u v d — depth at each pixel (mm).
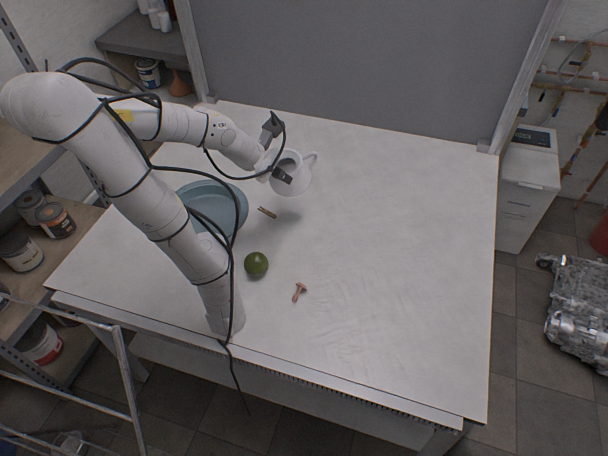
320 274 1212
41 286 1546
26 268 1565
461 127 1532
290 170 1239
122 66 2101
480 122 1495
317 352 1060
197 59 1636
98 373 1853
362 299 1156
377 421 1485
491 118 1471
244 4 1446
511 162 1951
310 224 1335
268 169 952
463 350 1057
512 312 2006
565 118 2136
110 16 1986
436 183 1444
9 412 1757
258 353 1065
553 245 2257
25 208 1640
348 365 1037
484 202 1382
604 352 1679
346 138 1612
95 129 585
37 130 550
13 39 1197
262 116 1715
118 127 683
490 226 1316
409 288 1176
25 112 537
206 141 804
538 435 1662
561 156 2297
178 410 1745
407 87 1482
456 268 1216
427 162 1514
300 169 1163
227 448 1650
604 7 1750
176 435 1684
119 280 1212
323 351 1062
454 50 1340
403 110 1555
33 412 1755
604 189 2366
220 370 1613
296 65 1556
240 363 1085
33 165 1356
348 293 1169
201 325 1115
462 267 1218
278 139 1616
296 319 1121
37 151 1401
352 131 1640
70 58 1825
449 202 1385
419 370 1026
